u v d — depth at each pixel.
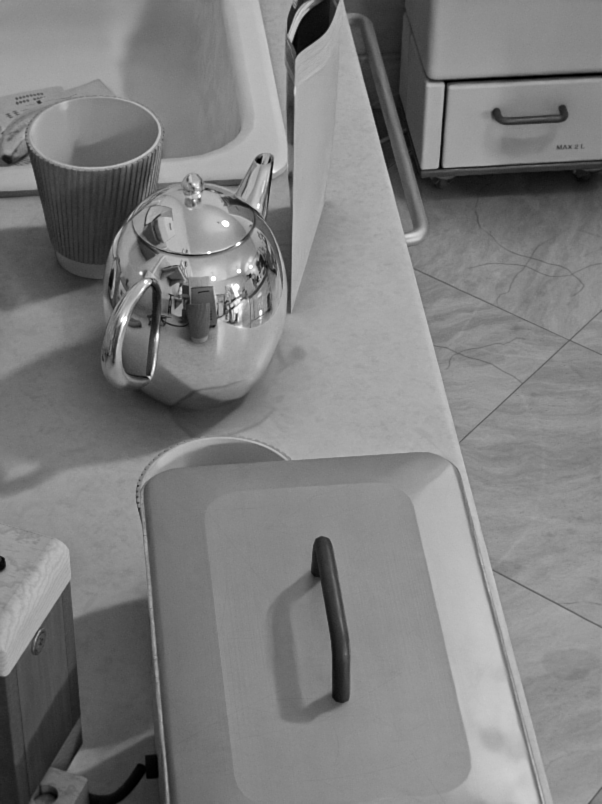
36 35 2.065
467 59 3.019
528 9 2.976
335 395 1.486
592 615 2.538
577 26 3.004
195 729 0.970
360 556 1.056
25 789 0.980
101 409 1.471
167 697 0.989
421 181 3.246
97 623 1.313
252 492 1.091
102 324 1.545
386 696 0.985
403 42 3.217
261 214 1.471
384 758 0.956
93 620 1.315
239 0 1.895
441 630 1.018
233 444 1.284
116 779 1.218
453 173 3.147
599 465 2.747
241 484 1.097
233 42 1.841
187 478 1.102
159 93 2.021
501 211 3.187
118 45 2.073
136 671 1.282
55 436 1.448
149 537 1.075
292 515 1.078
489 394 2.855
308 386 1.494
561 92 3.076
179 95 2.008
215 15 1.927
